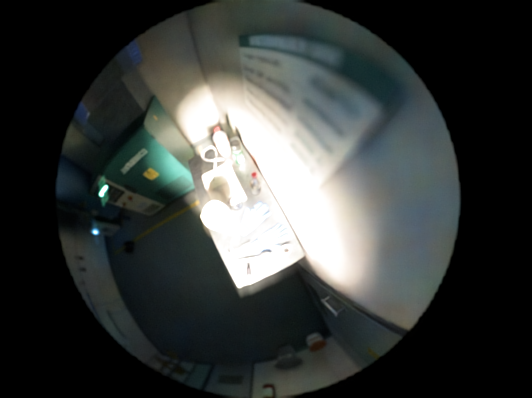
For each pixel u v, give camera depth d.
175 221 1.599
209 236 1.540
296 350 0.868
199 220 1.601
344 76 0.072
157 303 1.158
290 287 1.324
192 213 1.629
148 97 0.639
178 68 0.634
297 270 1.287
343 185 0.211
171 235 1.539
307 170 0.287
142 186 0.970
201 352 0.824
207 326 1.105
